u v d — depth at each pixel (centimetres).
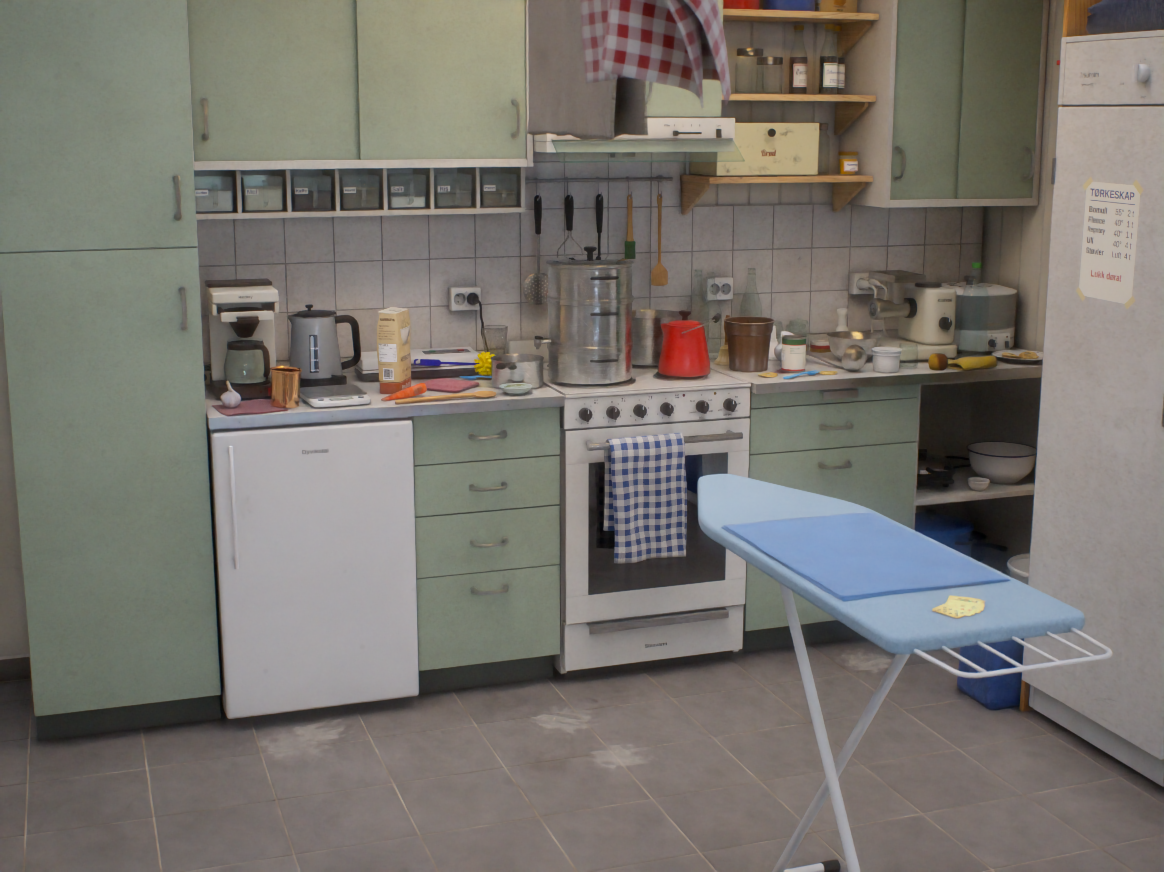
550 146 428.3
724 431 447.0
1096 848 347.4
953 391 540.4
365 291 462.0
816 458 461.9
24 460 383.0
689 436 437.4
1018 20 486.1
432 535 424.5
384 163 425.2
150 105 376.5
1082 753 399.8
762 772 388.6
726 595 458.3
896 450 471.1
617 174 482.2
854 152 487.7
